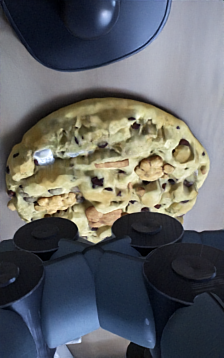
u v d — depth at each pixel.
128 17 0.105
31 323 0.060
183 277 0.057
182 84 0.132
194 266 0.060
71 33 0.100
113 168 0.144
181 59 0.124
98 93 0.134
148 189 0.149
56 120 0.135
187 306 0.052
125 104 0.131
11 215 0.193
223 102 0.138
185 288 0.055
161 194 0.157
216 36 0.118
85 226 0.169
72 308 0.062
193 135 0.150
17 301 0.058
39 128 0.139
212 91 0.134
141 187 0.150
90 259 0.067
